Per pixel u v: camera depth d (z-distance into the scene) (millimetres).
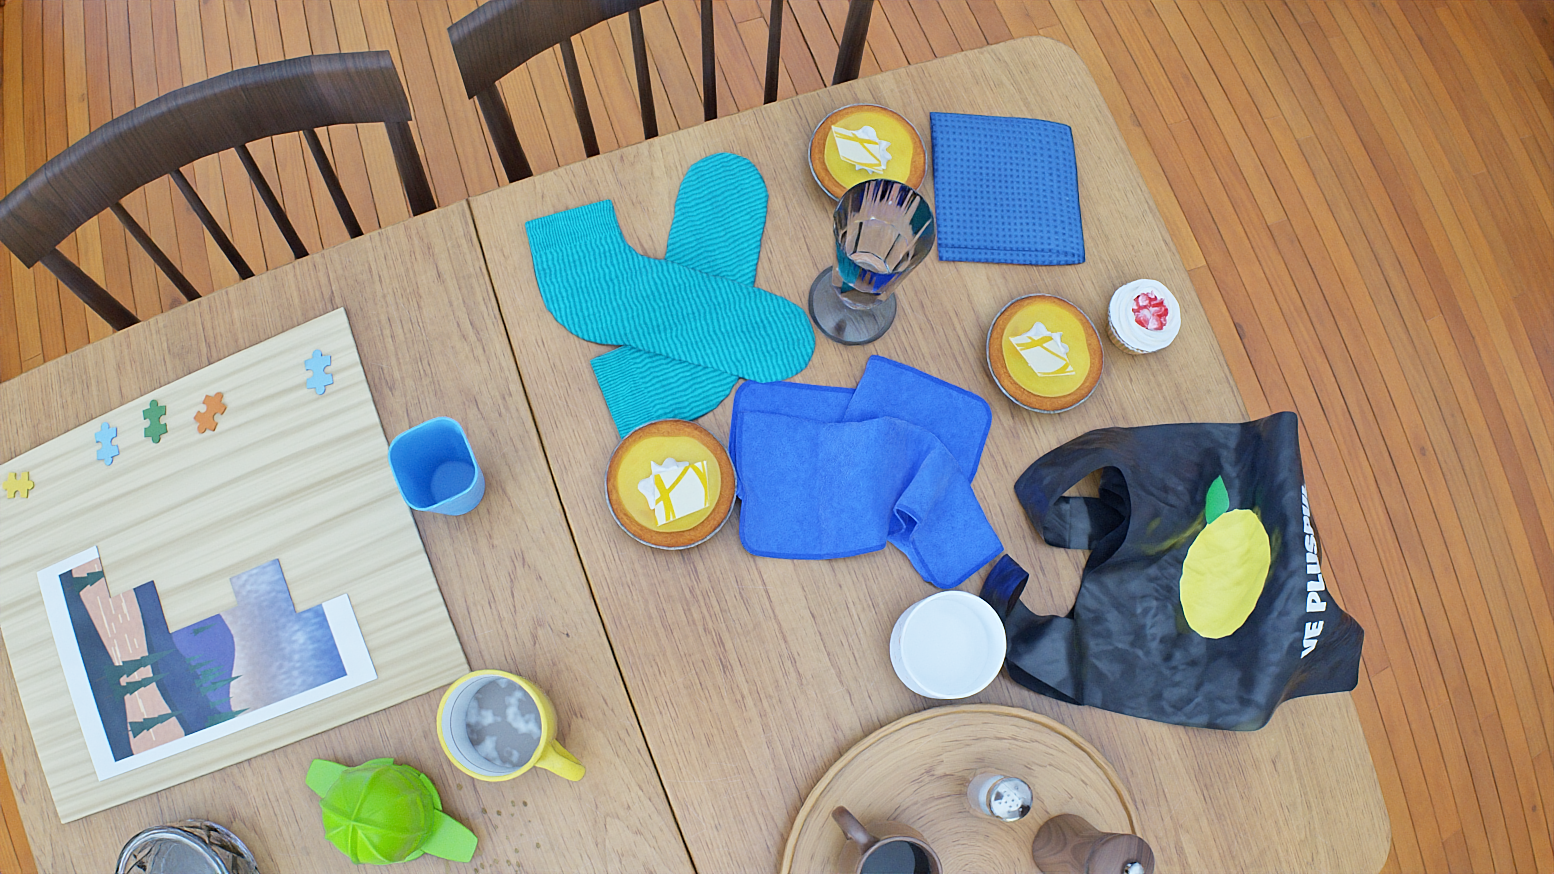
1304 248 1922
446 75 1865
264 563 919
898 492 973
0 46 1821
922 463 982
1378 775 1699
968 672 943
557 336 995
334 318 976
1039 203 1057
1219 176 1940
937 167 1053
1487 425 1876
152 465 929
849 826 808
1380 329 1898
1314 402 1851
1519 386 1902
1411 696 1737
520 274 1006
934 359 1018
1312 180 1960
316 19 1876
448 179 1819
